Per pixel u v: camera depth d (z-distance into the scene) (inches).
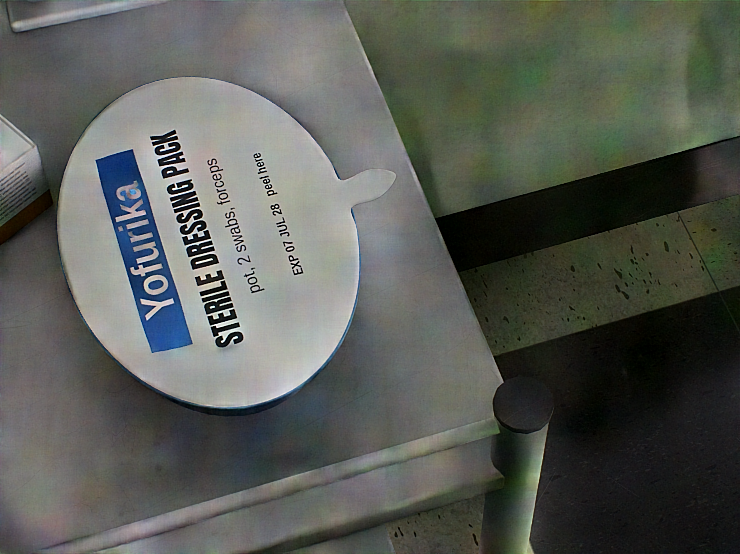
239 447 30.96
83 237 31.89
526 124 67.28
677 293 73.26
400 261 33.17
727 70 68.65
